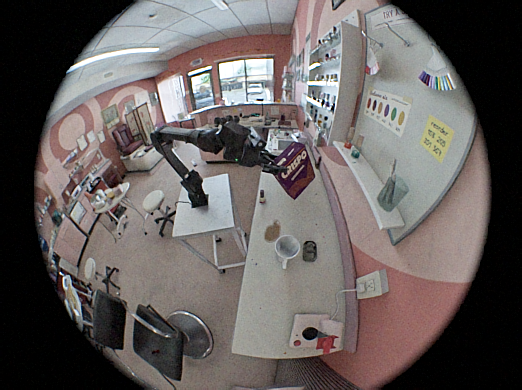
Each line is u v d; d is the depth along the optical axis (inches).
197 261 47.88
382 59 5.09
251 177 85.83
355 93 13.61
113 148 75.27
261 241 21.06
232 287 41.19
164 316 27.23
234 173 89.44
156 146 16.13
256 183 81.63
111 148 72.43
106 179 71.69
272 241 21.01
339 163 23.75
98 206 31.08
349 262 15.13
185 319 27.83
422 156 4.96
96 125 43.41
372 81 8.81
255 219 24.16
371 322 6.32
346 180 20.89
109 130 63.10
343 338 8.12
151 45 31.91
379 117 9.93
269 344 9.38
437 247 2.84
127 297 26.46
